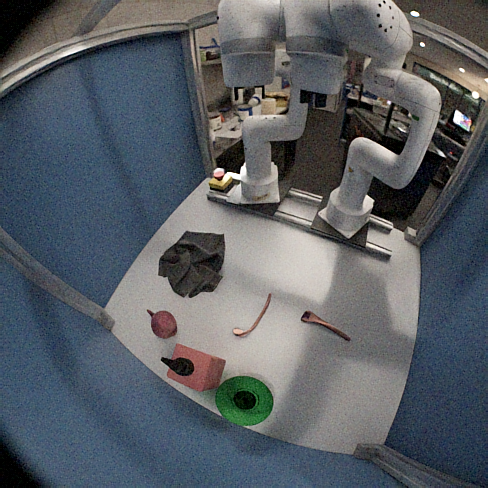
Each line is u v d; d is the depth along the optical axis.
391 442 0.239
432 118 0.213
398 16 0.064
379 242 0.612
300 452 0.247
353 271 0.552
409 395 0.307
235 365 0.410
